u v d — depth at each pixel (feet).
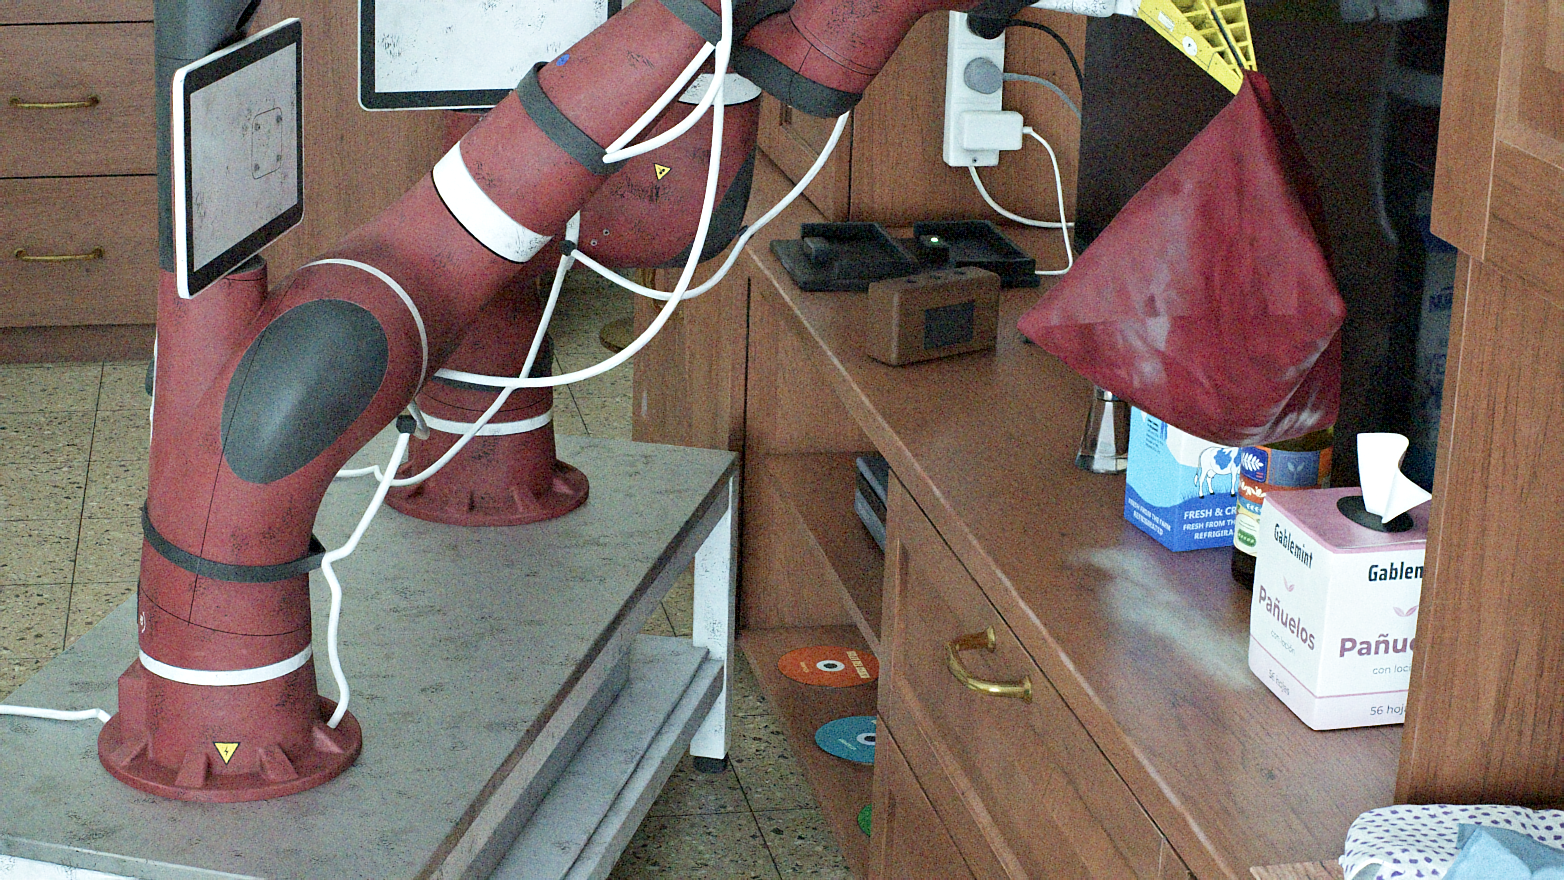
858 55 6.703
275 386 6.277
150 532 6.502
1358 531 5.501
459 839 6.512
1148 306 5.057
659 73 6.624
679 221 8.227
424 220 6.835
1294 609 5.581
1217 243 4.951
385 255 6.720
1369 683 5.507
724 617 9.365
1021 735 6.305
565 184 6.765
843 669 9.771
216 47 6.181
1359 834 4.873
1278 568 5.654
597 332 15.094
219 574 6.406
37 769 6.632
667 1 6.537
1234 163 4.906
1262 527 5.736
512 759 6.883
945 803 6.943
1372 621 5.463
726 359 9.882
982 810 6.658
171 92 5.899
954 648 6.364
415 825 6.438
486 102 8.343
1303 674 5.548
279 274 14.217
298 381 6.277
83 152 13.793
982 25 9.363
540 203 6.781
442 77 8.281
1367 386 6.432
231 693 6.551
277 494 6.355
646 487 8.914
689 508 8.727
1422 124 6.069
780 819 9.221
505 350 8.462
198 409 6.395
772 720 10.032
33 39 13.565
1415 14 6.078
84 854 6.223
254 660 6.550
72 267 13.961
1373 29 6.317
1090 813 5.818
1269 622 5.709
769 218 8.362
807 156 10.111
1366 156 6.391
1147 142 7.966
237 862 6.203
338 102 13.987
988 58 9.525
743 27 6.629
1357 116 6.435
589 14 8.349
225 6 6.148
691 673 9.186
